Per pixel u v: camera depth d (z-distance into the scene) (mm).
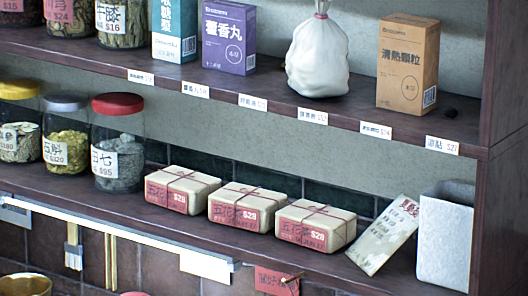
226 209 2687
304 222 2603
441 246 2457
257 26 2732
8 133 2949
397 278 2509
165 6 2650
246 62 2601
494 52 2236
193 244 2668
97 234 3102
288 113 2473
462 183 2585
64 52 2722
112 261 3037
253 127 2801
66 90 2935
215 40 2620
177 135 2909
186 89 2577
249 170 2834
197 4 2668
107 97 2834
